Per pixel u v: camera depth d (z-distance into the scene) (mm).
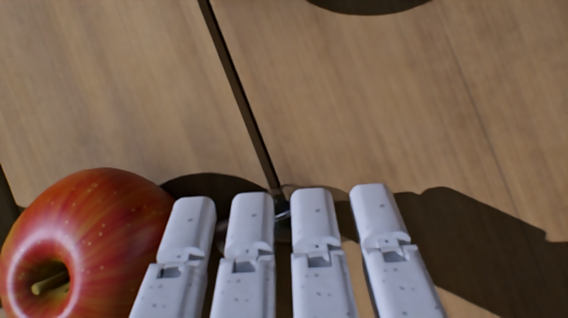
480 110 166
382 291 115
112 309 158
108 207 164
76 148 230
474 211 172
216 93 200
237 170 202
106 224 161
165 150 213
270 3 187
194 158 208
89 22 218
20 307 164
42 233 164
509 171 166
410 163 177
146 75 211
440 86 170
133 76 214
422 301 110
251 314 111
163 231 170
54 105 231
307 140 190
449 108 170
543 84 159
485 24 162
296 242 138
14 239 169
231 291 119
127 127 218
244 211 152
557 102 158
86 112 225
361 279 190
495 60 163
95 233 159
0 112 244
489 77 164
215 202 208
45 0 225
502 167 166
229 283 121
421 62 171
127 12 210
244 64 194
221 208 207
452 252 176
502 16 160
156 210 172
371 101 179
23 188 246
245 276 123
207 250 145
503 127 165
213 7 197
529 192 165
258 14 189
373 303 121
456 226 174
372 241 138
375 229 138
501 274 171
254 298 116
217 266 212
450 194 174
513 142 164
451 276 178
